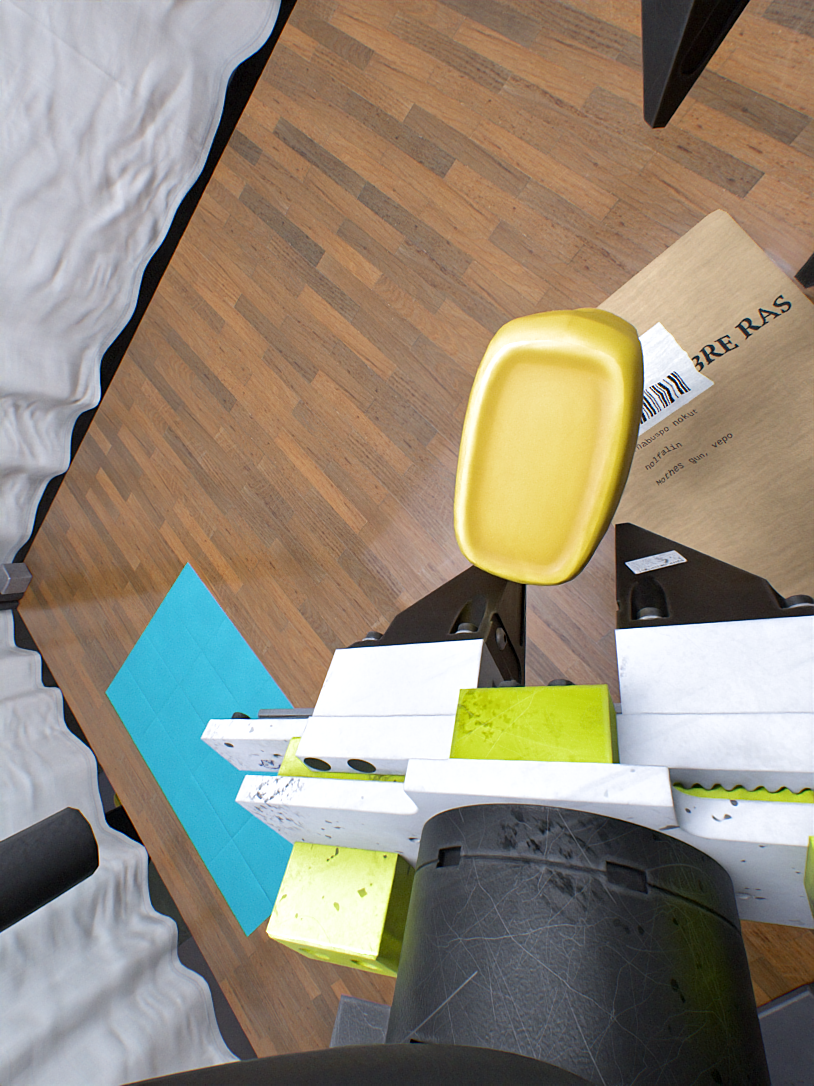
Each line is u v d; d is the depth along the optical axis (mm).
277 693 483
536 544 141
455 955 79
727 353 304
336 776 127
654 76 136
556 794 85
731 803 85
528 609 368
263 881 497
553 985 71
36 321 525
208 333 516
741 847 82
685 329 314
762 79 297
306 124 452
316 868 129
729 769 87
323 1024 466
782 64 292
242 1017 515
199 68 471
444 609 152
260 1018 503
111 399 594
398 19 407
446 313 393
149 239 537
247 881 507
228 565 510
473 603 152
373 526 429
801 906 93
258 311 484
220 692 519
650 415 325
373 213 422
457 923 82
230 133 714
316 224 450
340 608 447
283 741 145
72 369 577
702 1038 68
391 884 119
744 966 81
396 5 408
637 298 327
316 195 449
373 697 129
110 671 606
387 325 418
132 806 592
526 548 142
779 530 294
